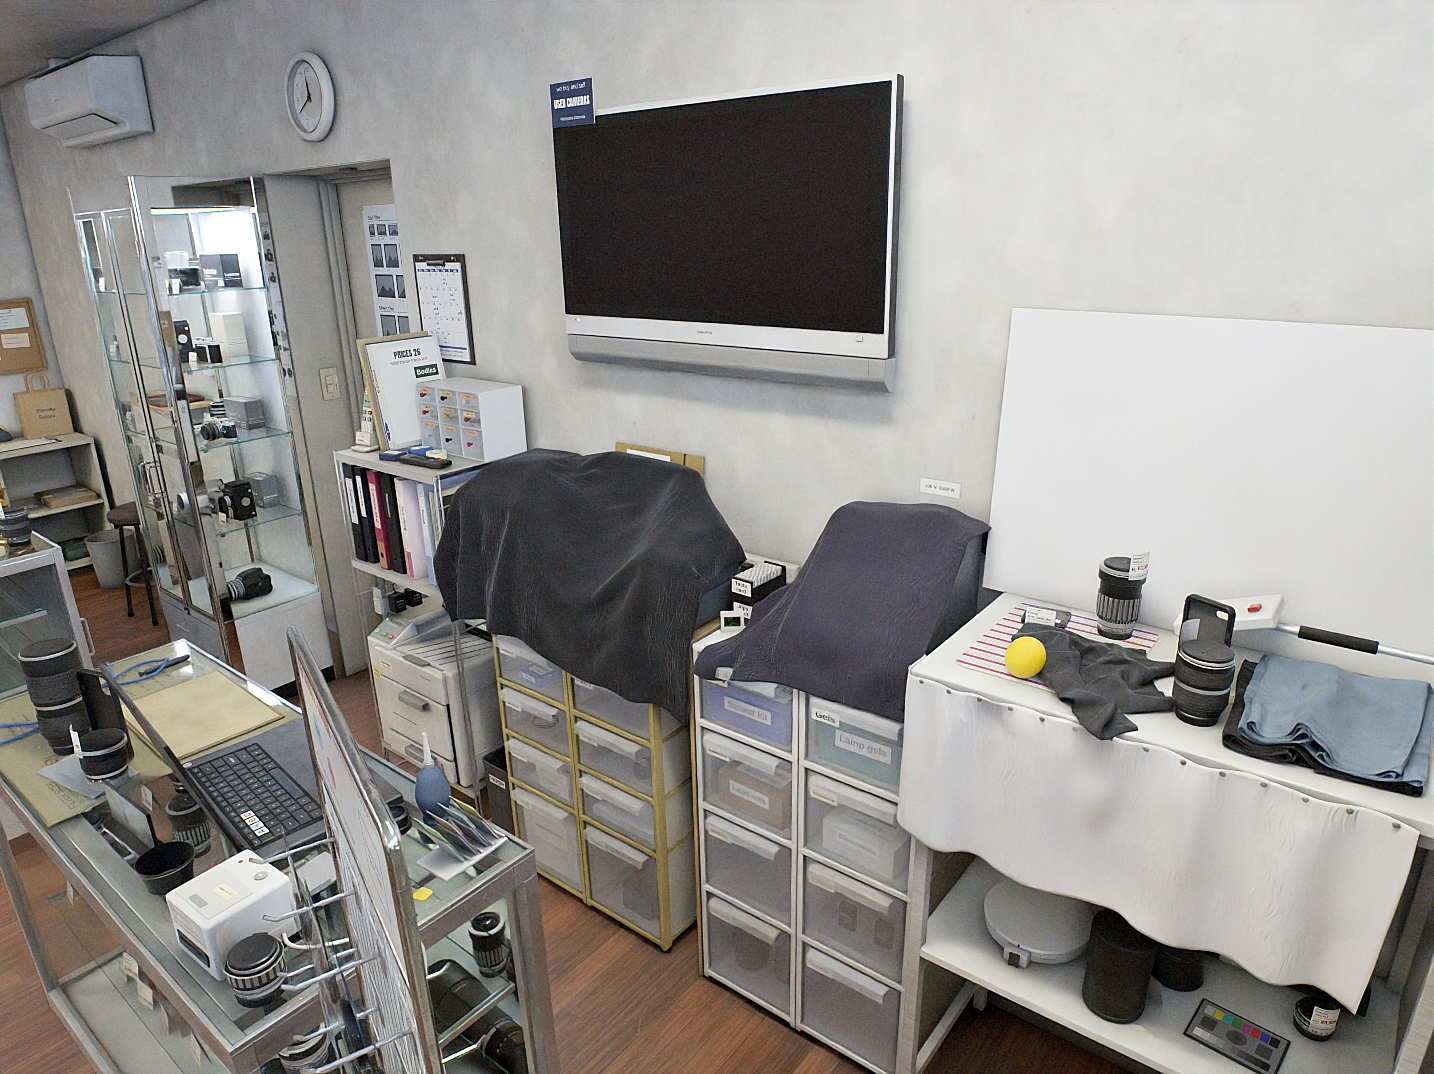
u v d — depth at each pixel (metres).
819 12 1.747
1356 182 1.306
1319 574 1.444
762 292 1.887
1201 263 1.463
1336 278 1.354
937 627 1.695
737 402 2.133
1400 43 1.230
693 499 2.080
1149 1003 1.529
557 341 2.455
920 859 1.608
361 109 2.716
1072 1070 1.964
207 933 1.052
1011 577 1.772
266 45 2.942
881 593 1.731
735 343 1.971
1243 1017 1.493
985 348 1.728
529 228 2.405
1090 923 1.662
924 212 1.729
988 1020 2.100
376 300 3.383
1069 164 1.546
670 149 1.932
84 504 4.955
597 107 2.152
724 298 1.951
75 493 5.015
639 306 2.107
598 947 2.346
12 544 2.641
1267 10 1.314
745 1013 2.138
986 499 1.811
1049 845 1.405
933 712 1.474
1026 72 1.547
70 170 4.250
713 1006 2.159
